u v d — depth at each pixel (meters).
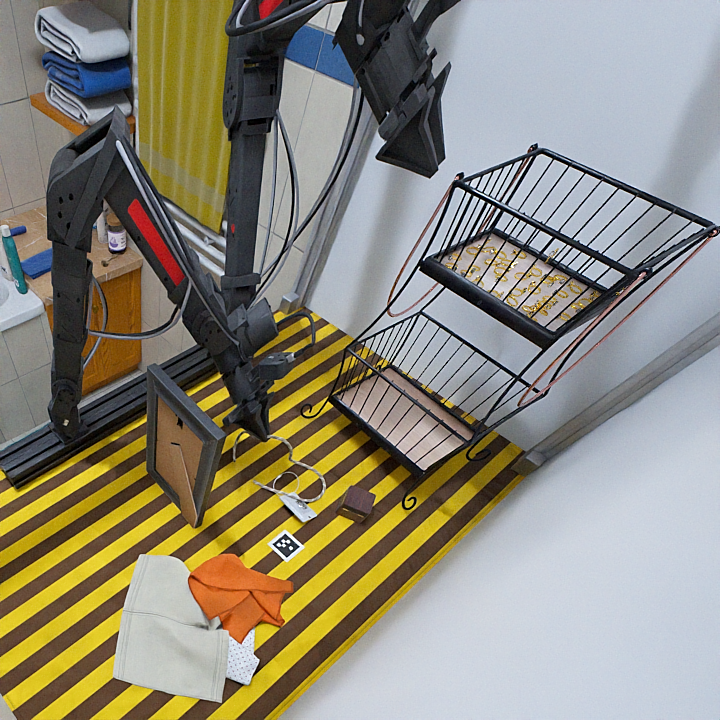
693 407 0.409
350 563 0.715
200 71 0.980
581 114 0.547
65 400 0.675
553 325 0.507
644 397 0.619
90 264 0.523
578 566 0.295
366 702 0.381
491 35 0.566
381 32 0.391
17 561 0.704
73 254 0.479
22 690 0.612
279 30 0.494
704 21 0.451
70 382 0.650
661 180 0.529
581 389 0.711
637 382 0.631
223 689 0.618
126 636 0.648
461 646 0.328
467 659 0.300
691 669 0.152
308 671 0.633
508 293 0.504
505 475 0.807
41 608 0.668
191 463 0.617
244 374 0.629
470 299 0.537
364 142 0.738
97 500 0.762
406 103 0.407
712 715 0.132
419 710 0.287
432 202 0.719
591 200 0.583
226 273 0.760
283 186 1.058
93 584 0.689
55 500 0.760
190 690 0.614
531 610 0.291
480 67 0.590
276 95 0.572
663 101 0.497
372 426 0.771
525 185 0.623
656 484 0.317
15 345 1.620
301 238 1.097
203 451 0.561
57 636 0.649
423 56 0.402
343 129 0.888
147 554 0.715
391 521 0.755
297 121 0.950
